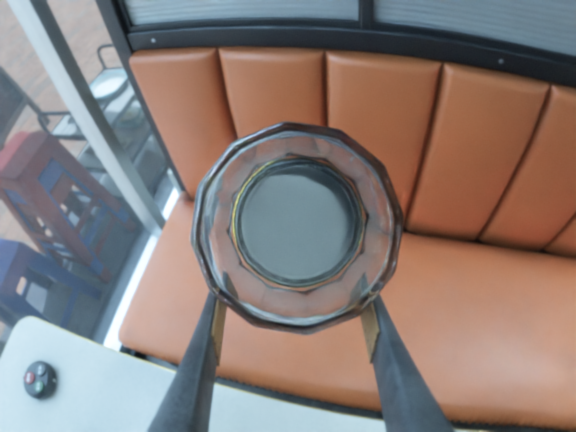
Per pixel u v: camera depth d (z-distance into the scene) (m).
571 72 0.478
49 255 1.366
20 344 0.501
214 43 0.638
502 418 0.621
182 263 0.896
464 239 0.883
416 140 0.663
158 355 0.799
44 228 1.349
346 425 0.405
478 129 0.592
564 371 0.631
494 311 0.736
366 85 0.596
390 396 0.114
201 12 0.606
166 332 0.805
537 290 0.745
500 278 0.778
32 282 1.318
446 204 0.775
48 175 1.083
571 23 0.432
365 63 0.570
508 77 0.520
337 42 0.581
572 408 0.592
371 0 0.509
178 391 0.109
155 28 0.641
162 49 0.669
